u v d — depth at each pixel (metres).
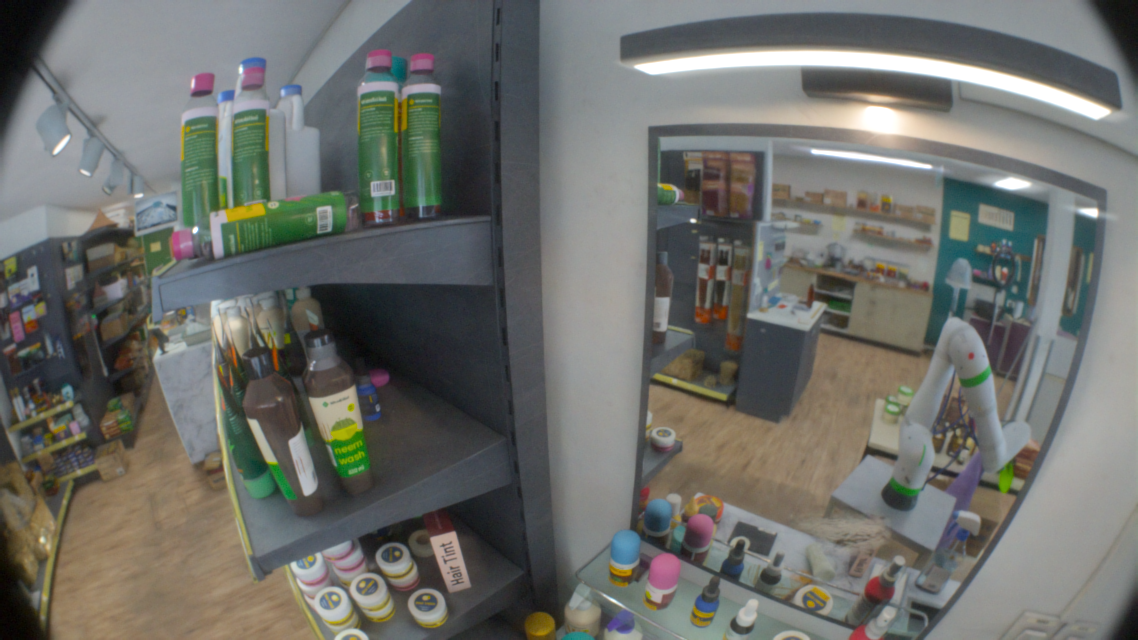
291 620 1.328
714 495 0.475
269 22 0.821
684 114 0.394
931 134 0.239
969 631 0.260
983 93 0.182
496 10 0.381
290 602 1.427
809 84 0.278
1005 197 0.196
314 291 1.171
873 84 0.240
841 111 0.289
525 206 0.485
